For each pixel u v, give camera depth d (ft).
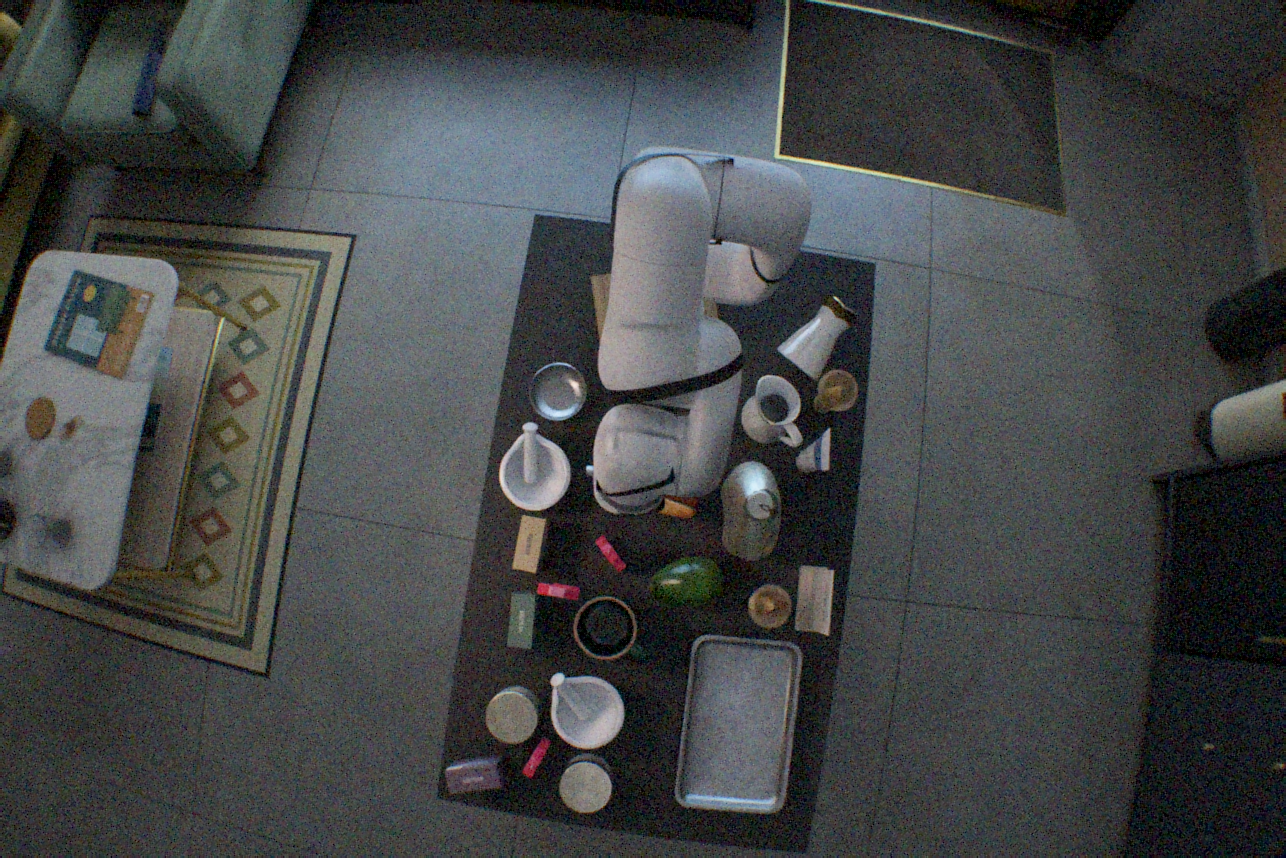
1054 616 5.913
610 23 7.085
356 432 6.351
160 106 5.497
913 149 6.744
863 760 5.742
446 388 6.406
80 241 6.805
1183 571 5.409
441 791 3.332
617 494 2.335
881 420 6.274
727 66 6.959
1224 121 6.830
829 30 7.018
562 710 3.312
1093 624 5.884
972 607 5.954
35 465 4.937
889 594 5.998
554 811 3.308
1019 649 5.871
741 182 2.111
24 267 6.778
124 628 6.035
